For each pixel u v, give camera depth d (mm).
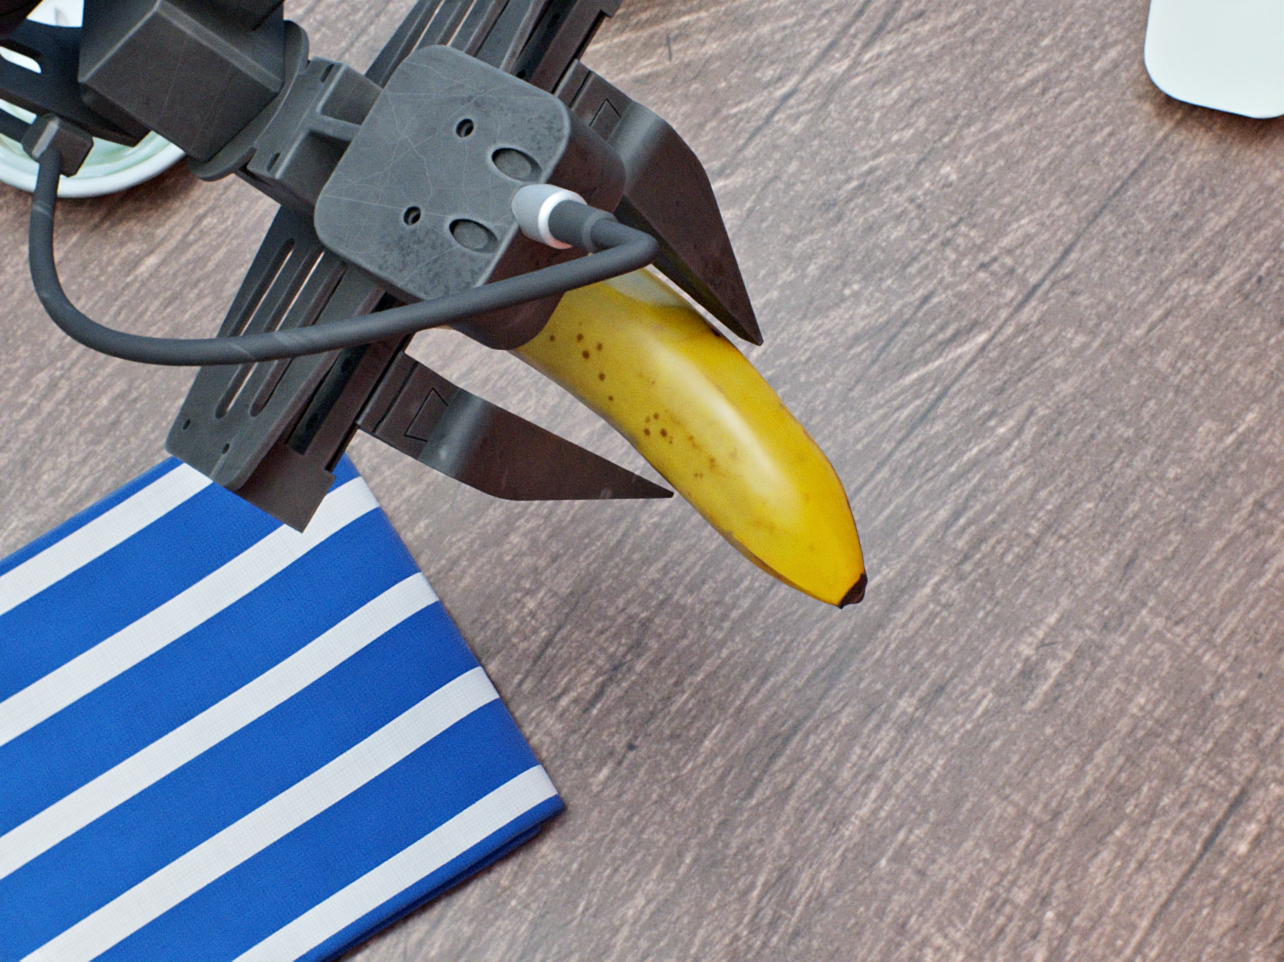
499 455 712
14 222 958
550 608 924
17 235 957
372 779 901
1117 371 941
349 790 901
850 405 939
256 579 918
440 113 616
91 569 920
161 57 665
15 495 935
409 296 613
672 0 975
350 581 915
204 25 663
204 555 921
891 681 917
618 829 906
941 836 905
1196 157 959
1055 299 947
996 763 910
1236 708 914
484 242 603
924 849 904
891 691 916
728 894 901
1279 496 930
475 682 908
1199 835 904
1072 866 902
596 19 709
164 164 938
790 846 905
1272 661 917
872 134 962
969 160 960
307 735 906
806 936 898
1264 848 903
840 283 950
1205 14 957
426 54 622
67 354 947
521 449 717
